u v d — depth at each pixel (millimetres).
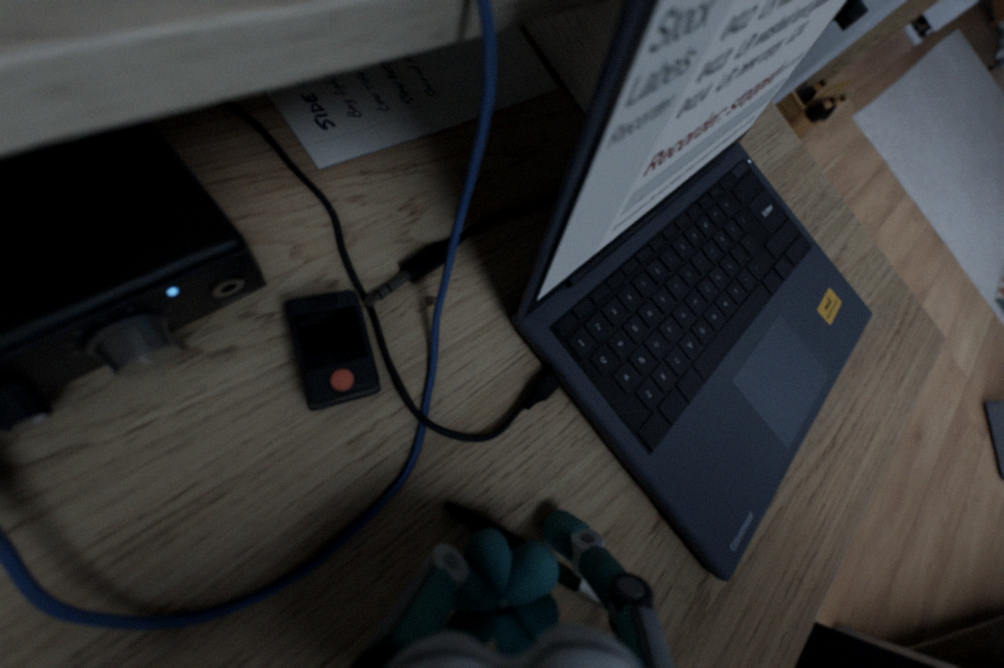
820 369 329
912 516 1473
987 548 1585
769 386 303
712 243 321
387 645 114
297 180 229
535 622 168
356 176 242
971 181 2460
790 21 211
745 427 283
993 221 2416
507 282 262
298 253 218
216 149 217
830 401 346
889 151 2168
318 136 239
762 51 212
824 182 437
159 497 172
